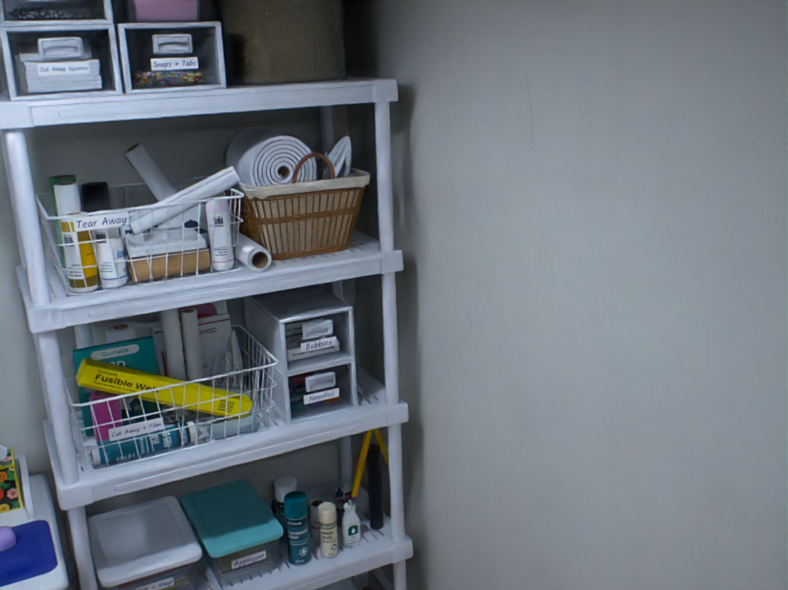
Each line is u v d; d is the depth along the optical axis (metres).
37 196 2.172
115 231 1.867
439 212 2.094
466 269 2.019
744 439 1.320
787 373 1.227
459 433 2.187
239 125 2.371
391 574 2.786
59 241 2.053
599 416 1.644
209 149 2.348
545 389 1.797
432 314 2.217
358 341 2.719
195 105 1.828
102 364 2.006
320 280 2.072
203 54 1.952
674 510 1.492
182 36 1.795
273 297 2.278
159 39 1.774
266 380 2.310
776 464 1.271
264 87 1.891
